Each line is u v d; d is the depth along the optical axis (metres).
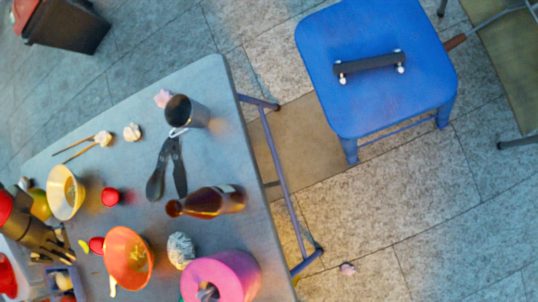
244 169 0.691
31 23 1.110
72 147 0.871
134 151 0.787
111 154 0.813
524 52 0.714
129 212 0.786
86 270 0.841
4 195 0.480
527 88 0.712
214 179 0.712
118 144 0.806
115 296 0.800
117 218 0.800
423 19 0.658
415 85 0.663
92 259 0.831
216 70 0.722
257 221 0.677
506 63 0.734
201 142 0.726
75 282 0.829
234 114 0.703
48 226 0.595
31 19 1.100
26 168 0.964
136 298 0.775
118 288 0.796
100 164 0.826
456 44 0.780
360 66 0.669
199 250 0.717
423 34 0.658
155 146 0.766
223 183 0.704
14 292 0.981
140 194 0.776
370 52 0.696
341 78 0.695
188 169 0.733
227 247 0.696
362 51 0.702
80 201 0.803
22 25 1.086
